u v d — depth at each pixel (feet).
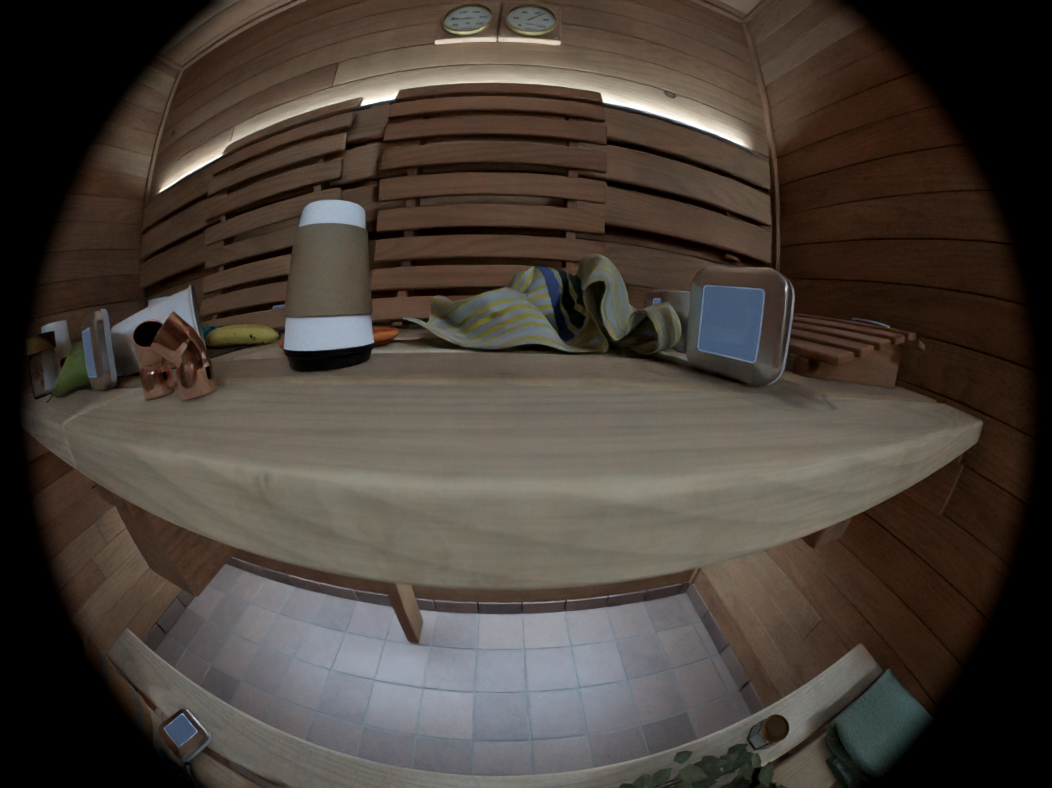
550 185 1.411
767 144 1.596
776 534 0.252
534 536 0.217
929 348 0.732
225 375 0.496
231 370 0.547
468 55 1.315
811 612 1.357
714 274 0.567
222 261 1.311
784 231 1.779
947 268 0.513
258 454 0.206
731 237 1.774
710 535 0.236
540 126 1.276
